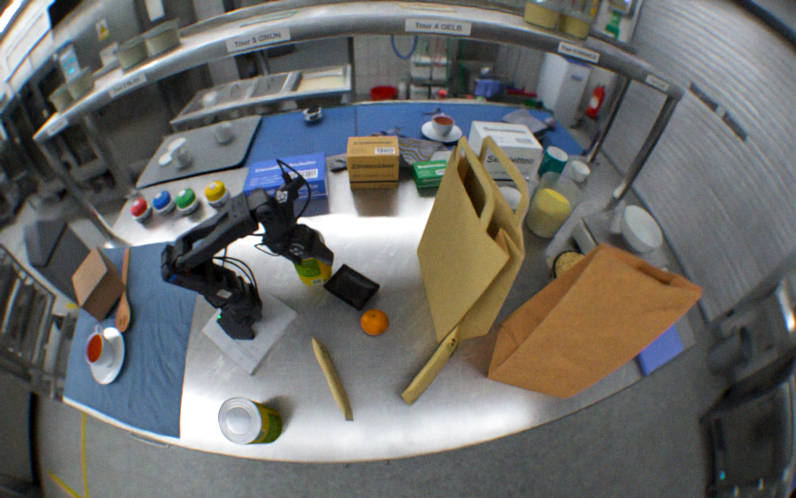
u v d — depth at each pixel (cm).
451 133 101.4
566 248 66.3
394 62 261.1
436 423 43.2
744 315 95.2
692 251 154.7
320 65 381.0
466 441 41.0
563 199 65.5
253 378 46.5
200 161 92.8
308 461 38.3
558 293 34.2
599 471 91.6
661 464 82.4
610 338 29.7
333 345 51.6
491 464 103.0
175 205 73.5
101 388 38.2
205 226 33.3
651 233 55.5
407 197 75.2
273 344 49.8
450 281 45.5
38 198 198.3
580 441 104.3
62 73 98.2
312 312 55.5
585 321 29.6
